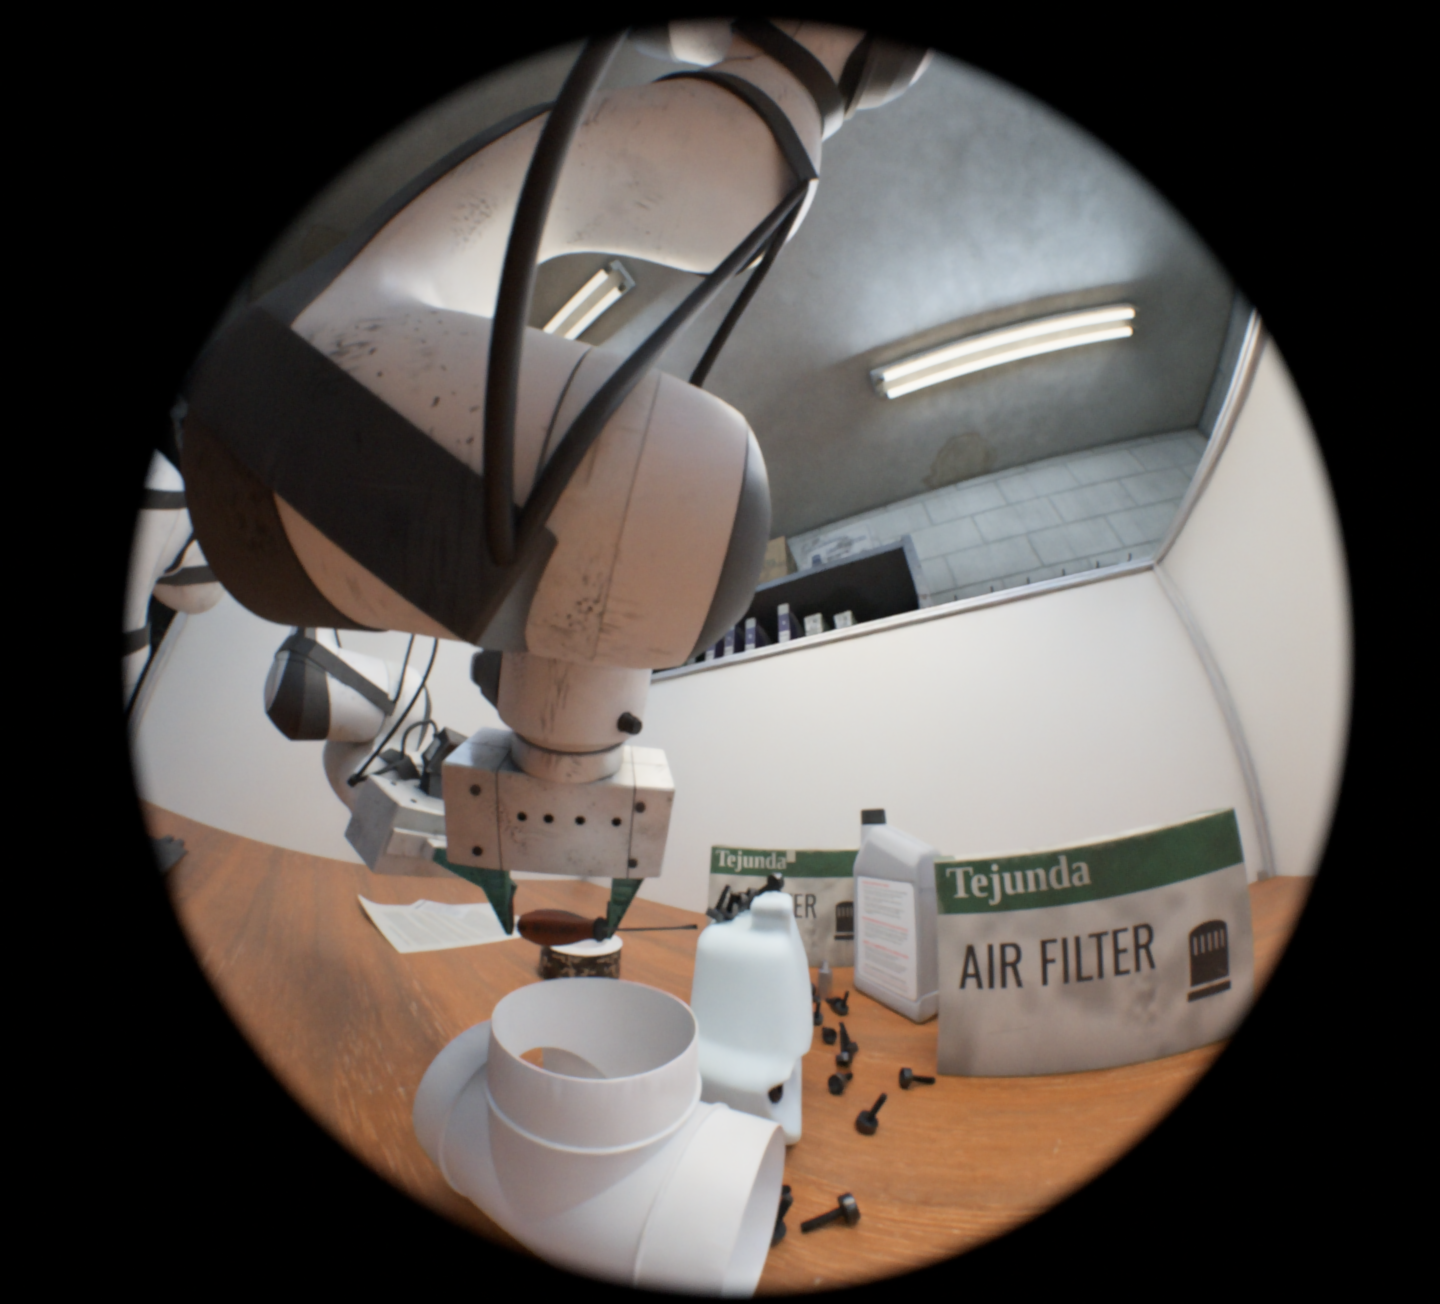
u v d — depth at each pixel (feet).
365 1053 0.344
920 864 1.143
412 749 1.011
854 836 2.338
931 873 1.139
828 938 1.575
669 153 0.236
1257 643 0.912
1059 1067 0.422
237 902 0.493
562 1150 0.178
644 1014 0.476
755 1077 0.474
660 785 0.616
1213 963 0.302
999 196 1.644
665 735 3.727
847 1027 0.913
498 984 0.939
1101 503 3.576
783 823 2.655
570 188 0.237
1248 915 0.286
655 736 3.798
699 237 0.383
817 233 2.439
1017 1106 0.371
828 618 4.857
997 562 4.218
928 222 2.119
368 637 2.082
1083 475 3.863
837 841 2.383
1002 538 4.303
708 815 3.030
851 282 2.861
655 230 0.355
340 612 0.190
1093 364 2.843
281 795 1.292
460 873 0.668
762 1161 0.291
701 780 3.236
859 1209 0.215
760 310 3.251
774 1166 0.282
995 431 4.168
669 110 0.185
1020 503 4.335
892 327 3.242
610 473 0.203
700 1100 0.471
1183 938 0.393
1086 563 3.481
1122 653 1.786
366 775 0.726
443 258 0.176
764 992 0.614
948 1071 0.569
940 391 3.844
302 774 1.462
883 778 2.418
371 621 0.212
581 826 0.564
